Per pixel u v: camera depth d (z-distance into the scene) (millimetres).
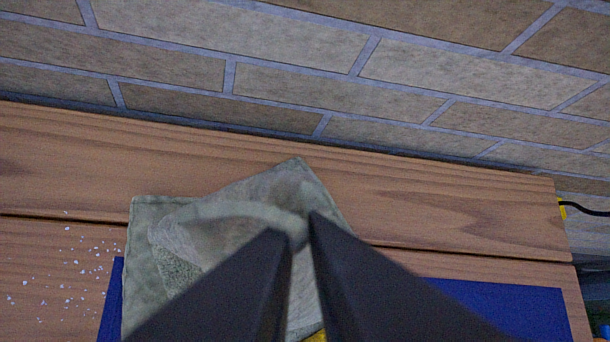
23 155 354
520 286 425
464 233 435
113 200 358
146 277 330
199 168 389
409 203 433
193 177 384
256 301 60
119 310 324
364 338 50
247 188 152
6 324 304
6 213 338
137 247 338
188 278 336
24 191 343
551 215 474
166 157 385
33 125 366
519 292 422
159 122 400
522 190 478
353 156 438
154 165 379
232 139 410
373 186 430
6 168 346
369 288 62
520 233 453
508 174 483
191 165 388
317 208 102
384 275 66
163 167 381
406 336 50
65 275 326
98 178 362
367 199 422
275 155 415
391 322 53
